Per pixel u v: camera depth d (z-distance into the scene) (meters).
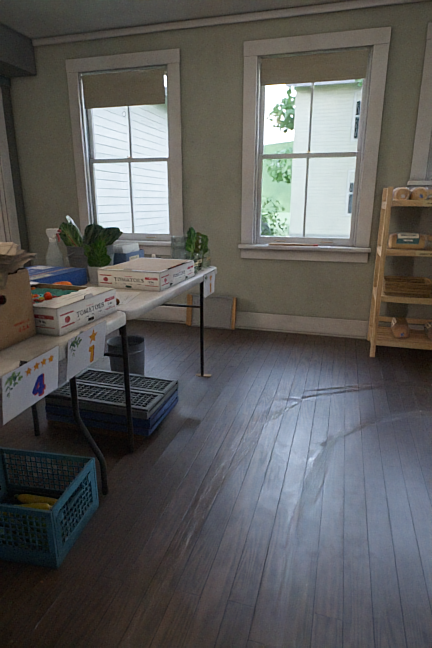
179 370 2.972
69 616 1.212
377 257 3.406
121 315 1.585
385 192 3.264
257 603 1.252
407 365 3.070
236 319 3.943
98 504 1.644
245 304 3.898
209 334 3.776
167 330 3.890
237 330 3.894
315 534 1.511
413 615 1.216
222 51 3.383
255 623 1.193
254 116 3.426
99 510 1.627
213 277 2.674
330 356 3.245
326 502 1.672
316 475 1.837
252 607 1.239
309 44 3.183
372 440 2.106
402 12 2.988
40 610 1.229
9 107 3.998
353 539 1.489
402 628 1.179
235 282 3.868
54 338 1.311
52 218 4.227
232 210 3.700
